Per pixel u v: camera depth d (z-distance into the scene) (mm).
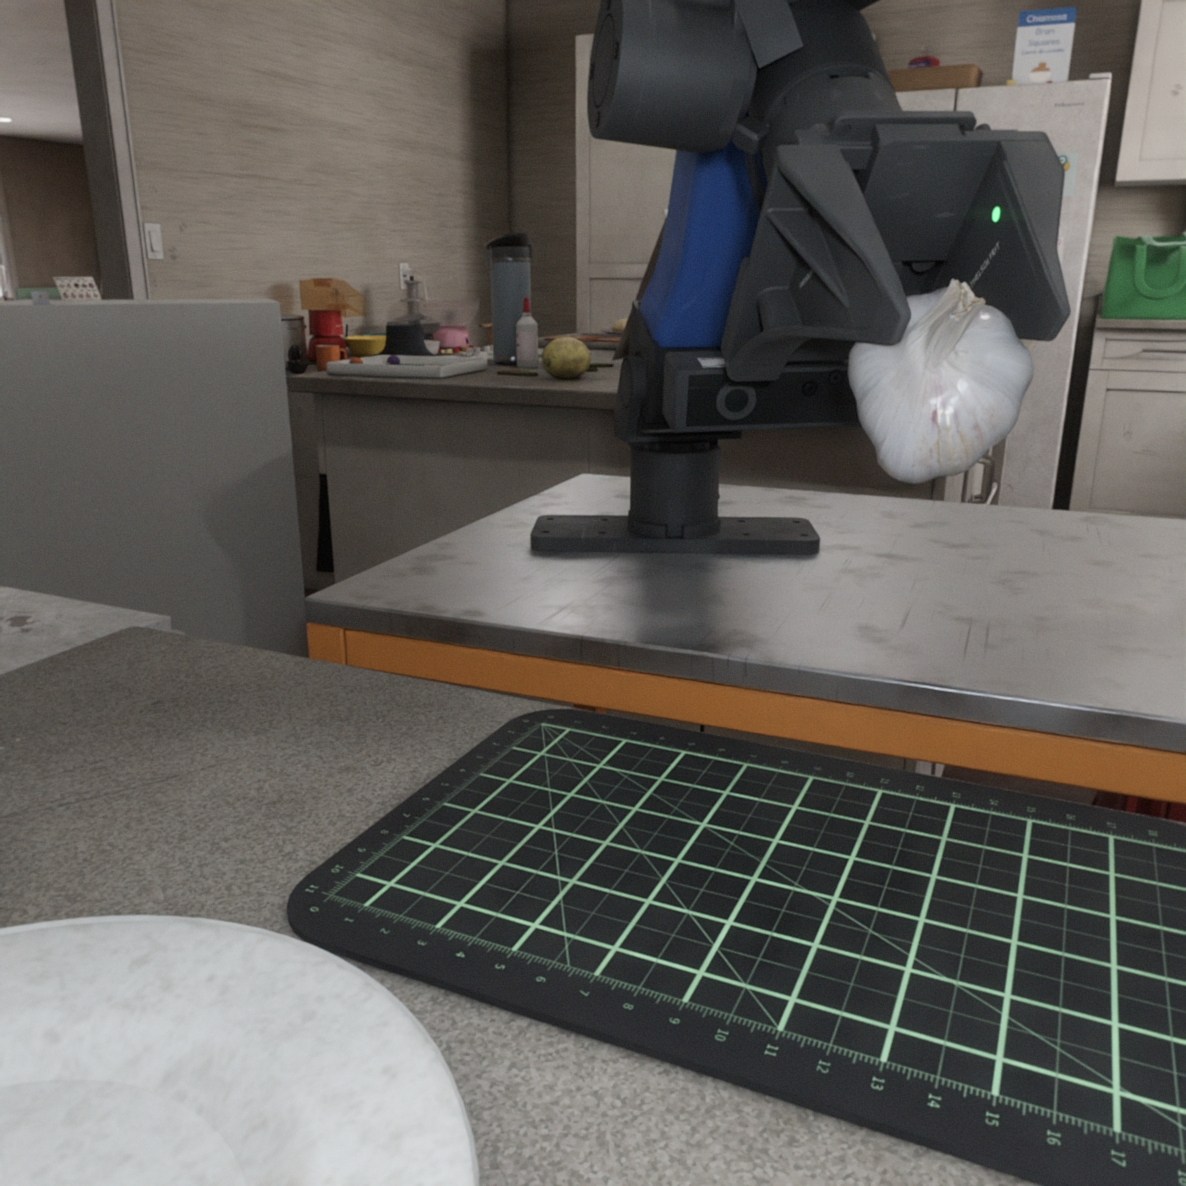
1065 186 3884
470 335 5432
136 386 2167
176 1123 231
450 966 286
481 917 308
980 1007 270
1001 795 379
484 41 5199
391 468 1939
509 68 5417
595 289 4923
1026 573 667
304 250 4220
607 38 413
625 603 608
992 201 350
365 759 415
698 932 301
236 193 3853
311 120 4160
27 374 2093
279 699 473
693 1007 270
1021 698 475
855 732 511
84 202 11755
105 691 482
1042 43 4006
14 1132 229
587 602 610
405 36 4630
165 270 3605
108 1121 232
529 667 574
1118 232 4473
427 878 328
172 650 534
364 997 251
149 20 3417
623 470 1739
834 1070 249
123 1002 255
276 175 4025
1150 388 4060
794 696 520
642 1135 234
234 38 3750
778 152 338
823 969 285
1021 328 330
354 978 257
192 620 2341
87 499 2197
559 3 5216
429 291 5047
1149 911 311
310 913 310
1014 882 325
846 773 396
